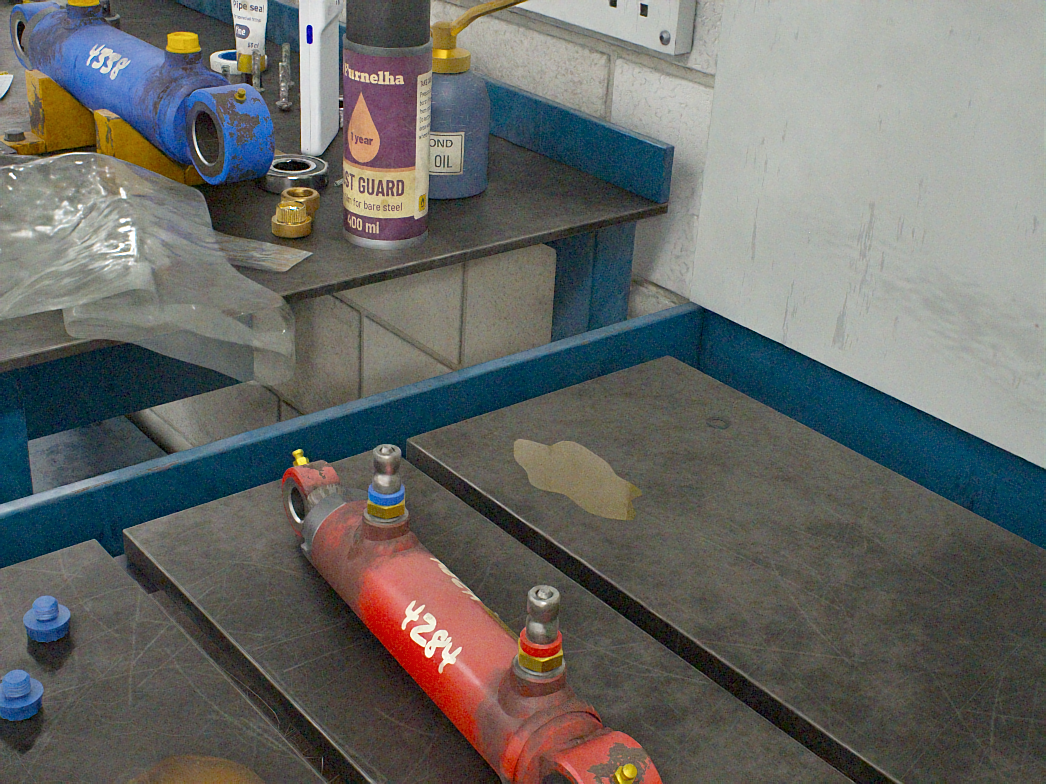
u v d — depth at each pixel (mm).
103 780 644
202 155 1108
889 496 910
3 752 657
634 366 1063
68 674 709
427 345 1626
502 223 1149
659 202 1210
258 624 754
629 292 1268
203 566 800
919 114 941
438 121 1161
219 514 849
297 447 937
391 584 716
